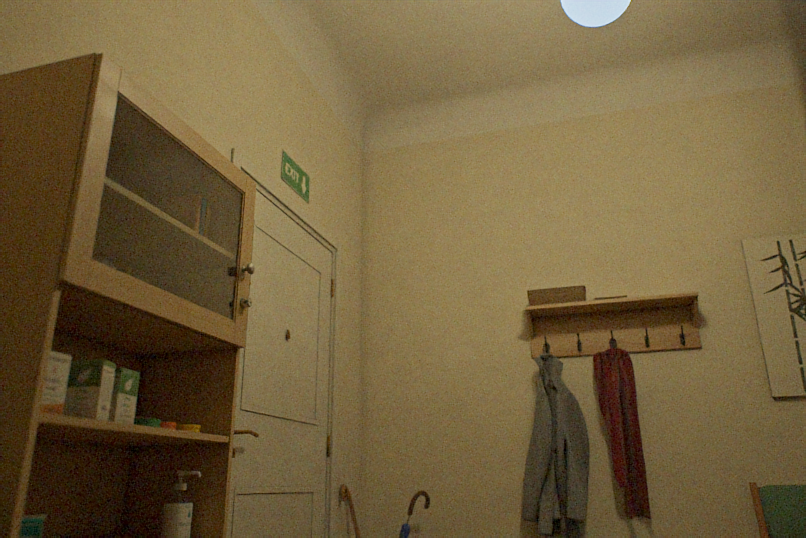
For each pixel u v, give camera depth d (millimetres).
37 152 1363
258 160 2793
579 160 3743
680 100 3678
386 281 3861
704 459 3076
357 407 3609
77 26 1832
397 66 3723
